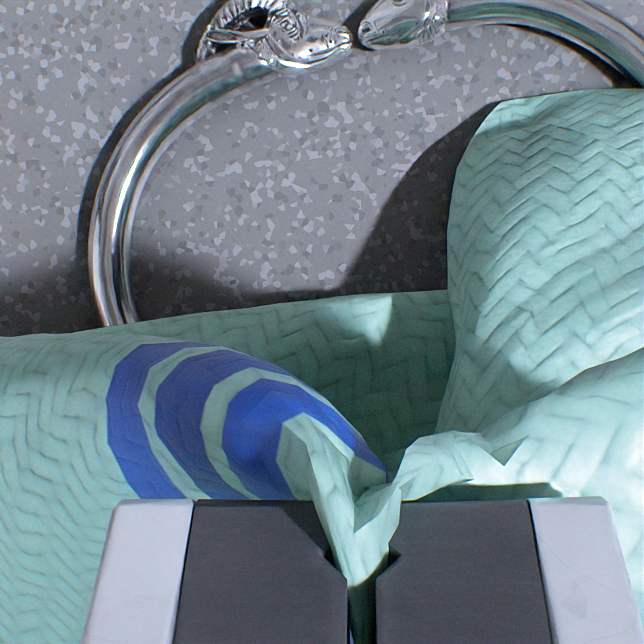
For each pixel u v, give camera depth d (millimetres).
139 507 98
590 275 180
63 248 216
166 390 112
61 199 216
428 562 93
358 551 92
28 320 215
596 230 183
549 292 180
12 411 137
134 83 216
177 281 214
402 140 213
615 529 95
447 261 212
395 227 212
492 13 208
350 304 200
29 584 153
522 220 186
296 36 209
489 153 200
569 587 90
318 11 215
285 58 209
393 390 199
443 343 201
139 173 211
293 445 97
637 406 108
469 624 87
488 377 179
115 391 121
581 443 106
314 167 214
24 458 136
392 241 212
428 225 212
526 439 105
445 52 213
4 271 216
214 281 214
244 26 216
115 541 95
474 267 188
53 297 215
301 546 94
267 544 94
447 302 201
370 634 96
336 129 214
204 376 109
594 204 185
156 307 214
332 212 213
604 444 106
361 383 198
